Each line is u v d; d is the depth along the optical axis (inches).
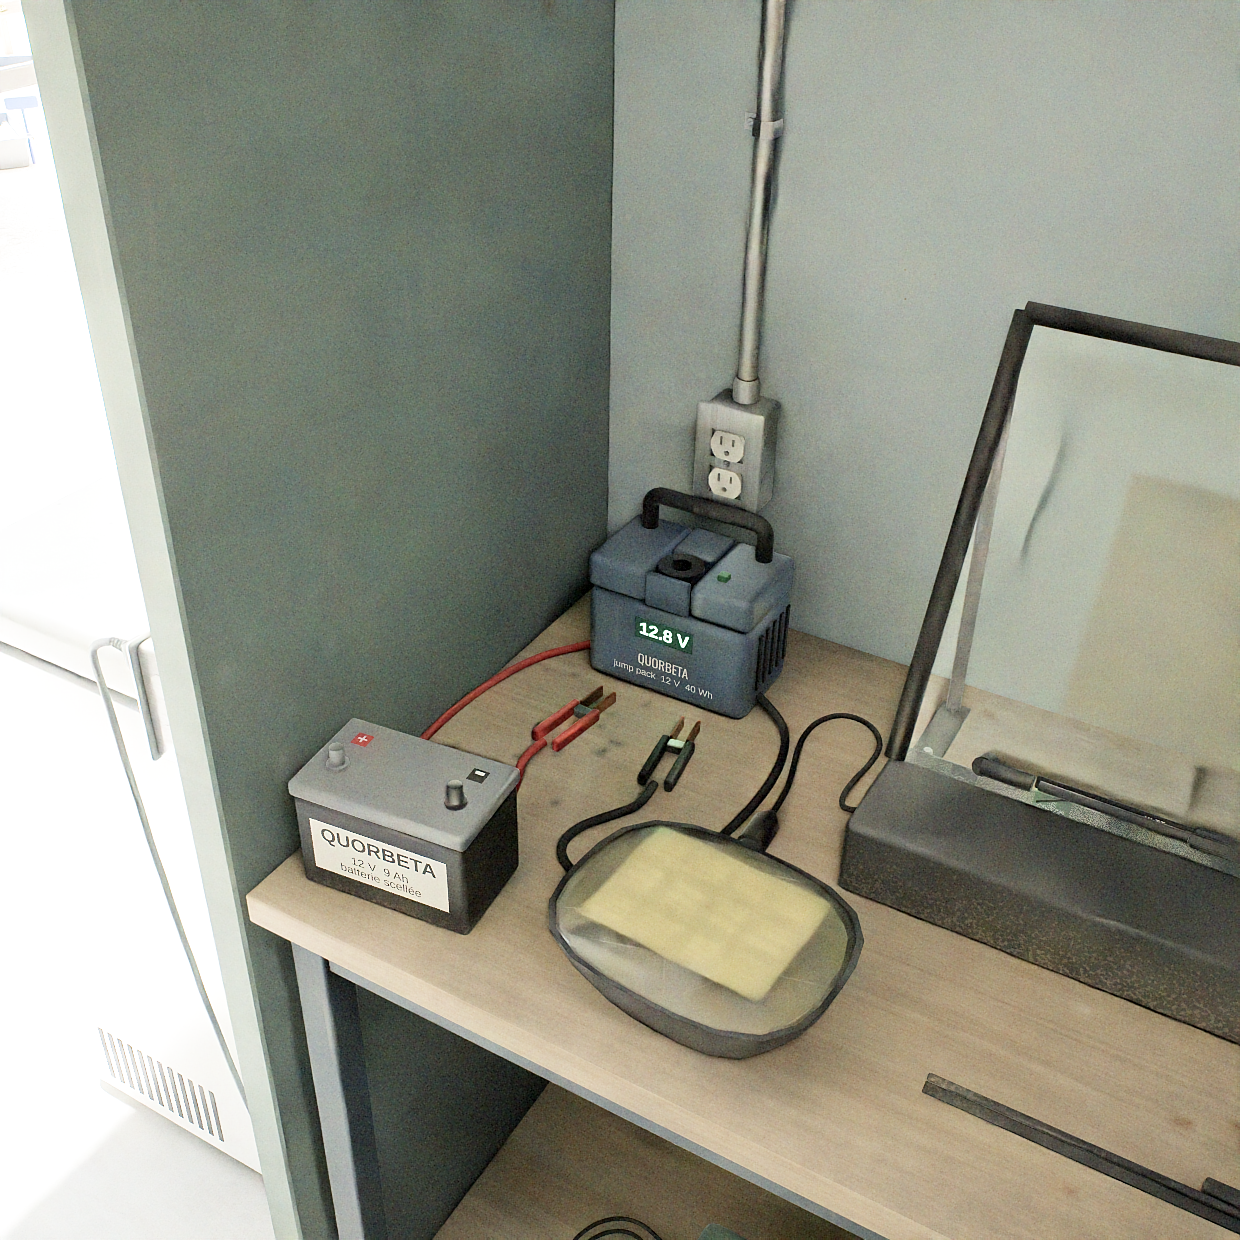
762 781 47.90
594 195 49.93
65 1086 76.91
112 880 63.36
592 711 50.20
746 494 51.87
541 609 55.68
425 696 49.73
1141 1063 38.19
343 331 39.83
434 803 40.48
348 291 39.51
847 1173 35.13
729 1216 61.62
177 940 62.95
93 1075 77.56
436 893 40.98
